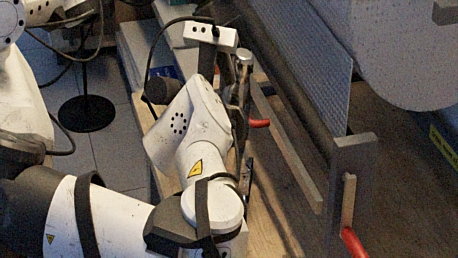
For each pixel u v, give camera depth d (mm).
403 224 1684
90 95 3800
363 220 1405
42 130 1073
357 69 1353
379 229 1668
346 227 1360
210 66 1237
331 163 1357
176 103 1134
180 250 880
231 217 888
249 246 1611
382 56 1342
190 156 1044
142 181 3313
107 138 3548
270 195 1744
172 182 1767
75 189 905
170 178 1778
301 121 1483
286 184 1777
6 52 1099
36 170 923
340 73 1375
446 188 1788
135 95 2046
